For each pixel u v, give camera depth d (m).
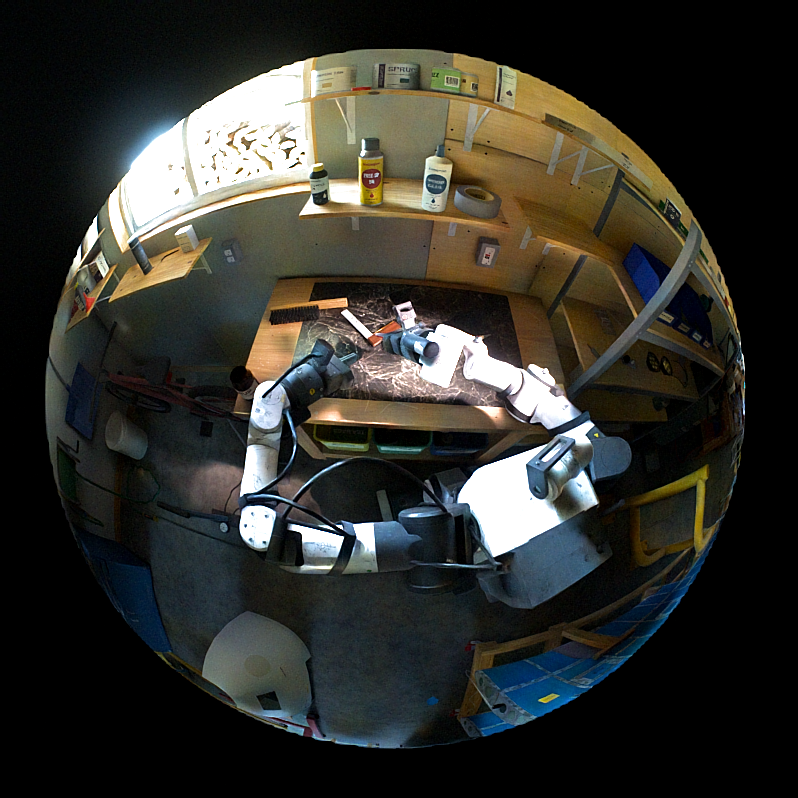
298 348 0.971
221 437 1.730
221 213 0.766
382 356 0.966
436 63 0.238
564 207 0.701
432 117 0.487
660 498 0.988
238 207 0.760
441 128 0.524
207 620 1.146
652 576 1.239
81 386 0.973
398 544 0.413
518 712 0.320
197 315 1.317
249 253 0.981
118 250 0.699
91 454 1.094
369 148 0.462
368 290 1.091
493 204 0.576
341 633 1.254
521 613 1.305
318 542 0.410
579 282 1.013
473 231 0.890
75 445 0.866
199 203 0.759
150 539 1.336
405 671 1.133
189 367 1.869
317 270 1.101
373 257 1.040
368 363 0.953
